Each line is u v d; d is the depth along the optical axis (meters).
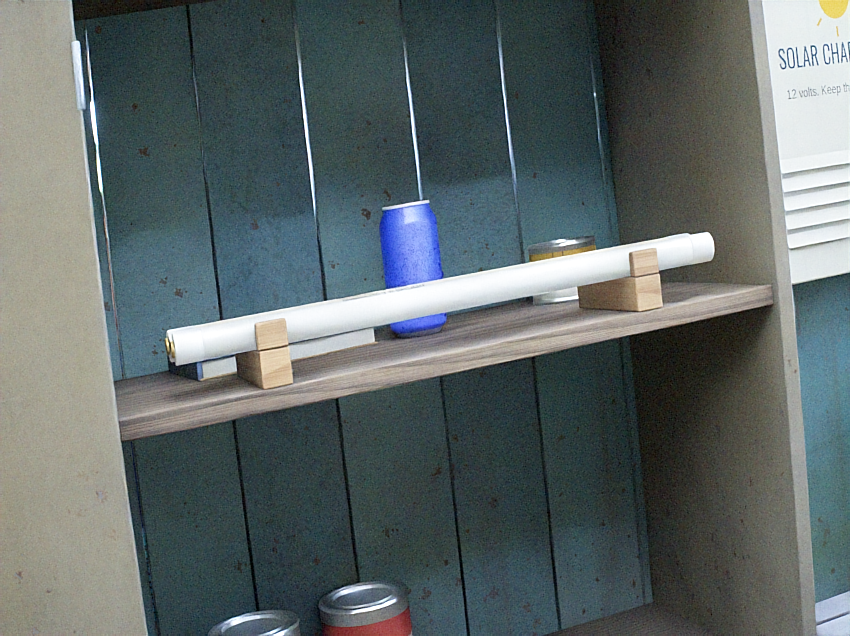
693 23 1.452
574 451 1.701
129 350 1.519
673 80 1.516
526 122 1.669
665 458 1.657
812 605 1.381
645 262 1.315
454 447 1.650
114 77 1.505
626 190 1.673
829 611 1.893
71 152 1.107
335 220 1.593
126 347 1.518
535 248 1.554
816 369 1.820
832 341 1.828
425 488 1.638
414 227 1.423
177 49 1.528
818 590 1.833
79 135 1.109
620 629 1.657
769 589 1.439
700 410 1.552
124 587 1.130
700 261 1.357
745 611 1.498
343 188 1.596
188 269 1.539
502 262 1.664
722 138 1.426
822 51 1.631
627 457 1.726
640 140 1.617
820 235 1.632
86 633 1.120
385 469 1.621
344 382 1.220
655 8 1.533
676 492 1.638
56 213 1.104
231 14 1.547
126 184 1.513
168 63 1.525
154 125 1.522
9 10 1.086
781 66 1.611
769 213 1.352
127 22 1.508
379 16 1.604
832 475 1.834
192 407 1.176
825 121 1.635
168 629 1.541
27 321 1.099
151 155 1.522
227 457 1.559
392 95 1.612
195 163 1.539
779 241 1.354
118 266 1.513
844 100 1.644
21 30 1.090
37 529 1.105
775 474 1.402
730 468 1.497
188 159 1.536
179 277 1.536
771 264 1.361
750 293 1.356
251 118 1.558
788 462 1.373
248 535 1.576
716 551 1.552
